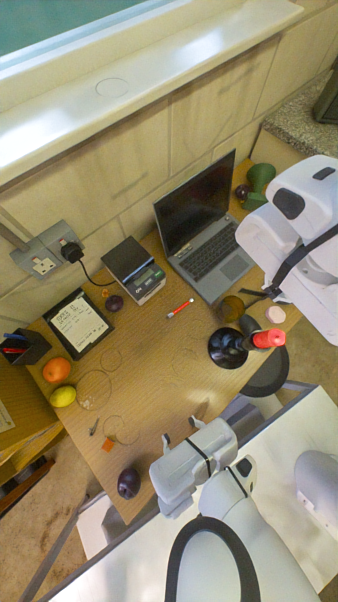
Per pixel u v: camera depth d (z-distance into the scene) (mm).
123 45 411
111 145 441
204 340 642
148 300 686
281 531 584
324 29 688
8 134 333
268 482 623
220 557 212
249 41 462
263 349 398
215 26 470
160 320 663
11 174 319
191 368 613
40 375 601
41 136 332
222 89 554
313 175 170
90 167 442
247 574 208
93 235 597
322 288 213
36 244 455
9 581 962
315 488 560
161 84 390
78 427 557
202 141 649
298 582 244
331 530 579
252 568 218
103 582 544
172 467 397
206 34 457
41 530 1026
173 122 515
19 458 765
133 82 388
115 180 514
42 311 679
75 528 1030
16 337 536
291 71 725
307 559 564
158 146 535
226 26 471
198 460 404
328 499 518
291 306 685
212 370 612
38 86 366
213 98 554
